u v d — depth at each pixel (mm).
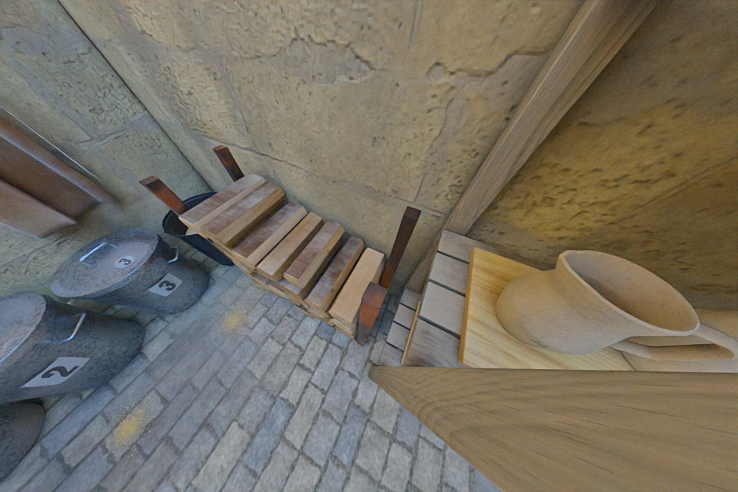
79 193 766
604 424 53
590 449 54
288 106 474
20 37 573
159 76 636
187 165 1076
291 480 640
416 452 686
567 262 197
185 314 990
